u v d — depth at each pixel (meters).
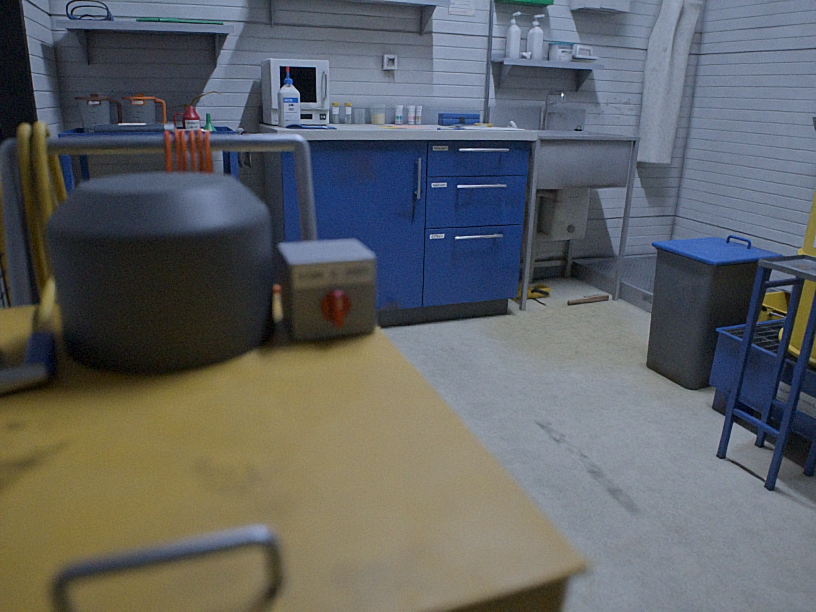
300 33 2.792
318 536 0.416
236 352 0.701
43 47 2.261
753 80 3.253
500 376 2.358
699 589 1.318
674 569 1.378
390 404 0.601
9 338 0.740
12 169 0.851
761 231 3.311
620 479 1.719
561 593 0.394
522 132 2.674
